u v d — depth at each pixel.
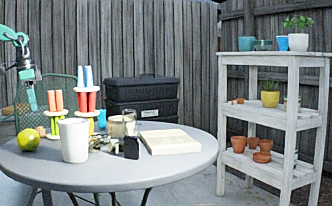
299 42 1.540
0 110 2.453
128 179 0.637
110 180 0.631
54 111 0.965
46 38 2.733
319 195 2.017
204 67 3.485
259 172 1.731
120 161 0.752
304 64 1.480
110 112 2.776
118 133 0.943
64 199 2.070
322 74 1.575
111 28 2.994
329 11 2.188
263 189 2.206
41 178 0.631
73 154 0.727
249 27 2.962
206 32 3.441
